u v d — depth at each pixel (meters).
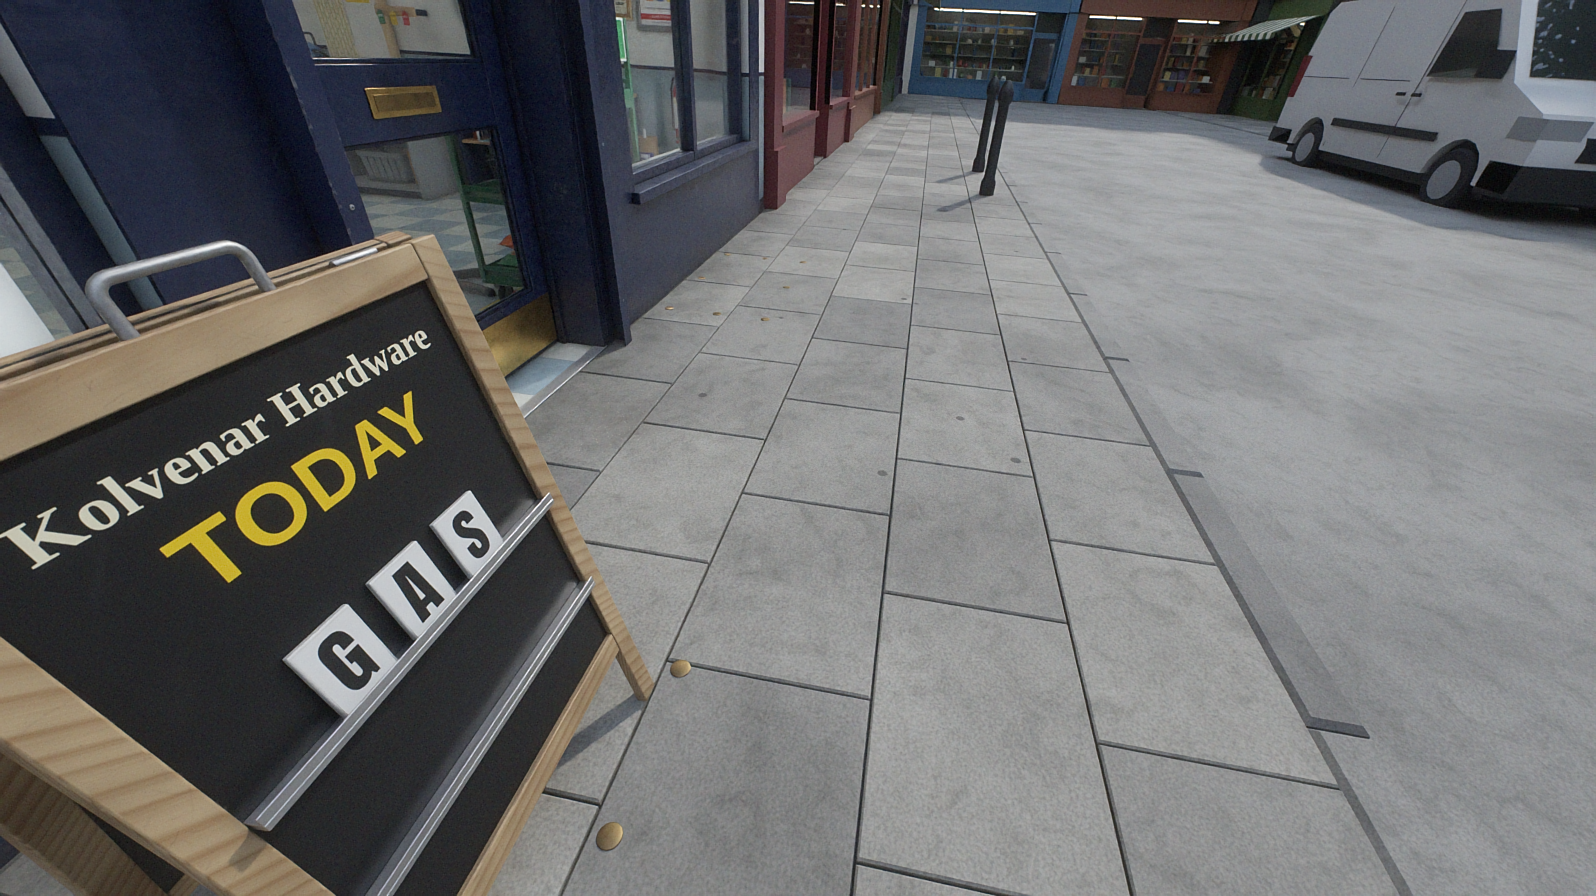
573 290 2.449
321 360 0.623
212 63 1.037
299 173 1.189
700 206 3.475
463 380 0.802
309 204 1.223
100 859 0.630
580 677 1.008
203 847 0.499
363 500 0.659
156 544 0.488
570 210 2.266
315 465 0.612
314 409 0.614
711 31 4.177
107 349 0.460
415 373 0.731
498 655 0.835
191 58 1.007
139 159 0.958
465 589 0.753
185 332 0.507
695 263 3.523
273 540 0.571
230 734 0.530
